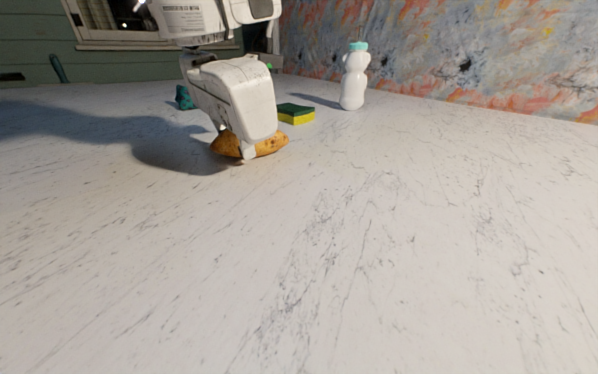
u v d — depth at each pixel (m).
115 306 0.161
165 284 0.175
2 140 0.437
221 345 0.140
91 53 1.413
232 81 0.219
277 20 1.262
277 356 0.135
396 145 0.407
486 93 0.613
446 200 0.266
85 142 0.429
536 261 0.193
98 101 0.731
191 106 0.626
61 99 0.753
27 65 1.313
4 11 1.193
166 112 0.614
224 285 0.174
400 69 0.782
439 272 0.183
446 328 0.148
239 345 0.140
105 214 0.248
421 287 0.172
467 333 0.145
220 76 0.218
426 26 0.684
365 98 0.748
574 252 0.201
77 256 0.199
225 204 0.262
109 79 1.504
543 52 0.516
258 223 0.234
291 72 1.303
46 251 0.205
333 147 0.401
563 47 0.492
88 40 1.426
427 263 0.191
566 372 0.129
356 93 0.581
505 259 0.194
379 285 0.174
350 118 0.553
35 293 0.171
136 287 0.173
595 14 0.447
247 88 0.225
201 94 0.316
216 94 0.275
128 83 1.061
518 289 0.171
